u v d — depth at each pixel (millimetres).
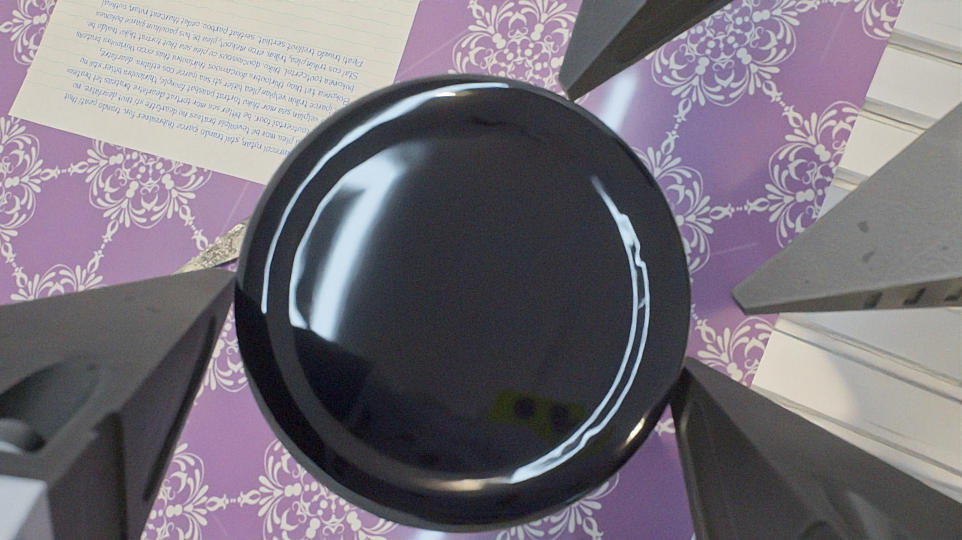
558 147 110
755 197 361
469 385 110
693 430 123
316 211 113
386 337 111
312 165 112
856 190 118
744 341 350
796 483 93
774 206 359
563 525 346
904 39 373
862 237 117
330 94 402
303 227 113
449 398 110
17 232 414
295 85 406
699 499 116
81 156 417
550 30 392
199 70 416
